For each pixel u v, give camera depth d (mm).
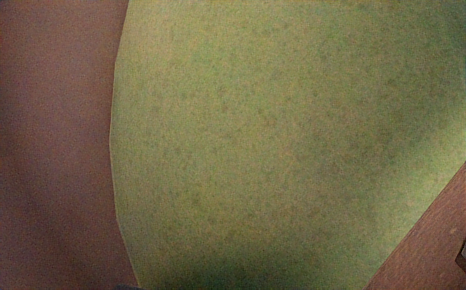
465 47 118
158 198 124
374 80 116
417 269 61
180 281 123
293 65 117
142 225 127
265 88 117
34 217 162
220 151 119
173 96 123
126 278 165
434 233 63
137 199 127
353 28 117
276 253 116
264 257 117
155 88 125
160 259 126
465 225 61
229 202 118
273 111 117
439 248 61
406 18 118
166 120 123
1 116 162
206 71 121
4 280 161
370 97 115
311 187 115
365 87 116
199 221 120
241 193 117
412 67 116
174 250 123
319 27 118
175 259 123
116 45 167
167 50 125
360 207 114
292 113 116
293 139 116
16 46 163
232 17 121
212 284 120
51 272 162
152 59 127
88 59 166
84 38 166
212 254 120
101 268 164
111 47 166
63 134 164
